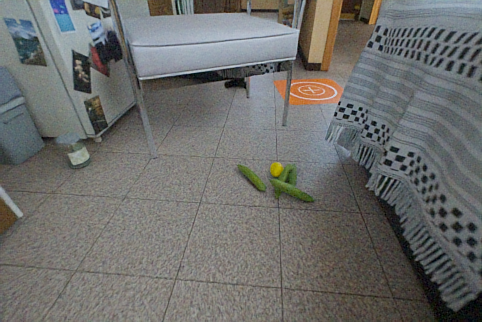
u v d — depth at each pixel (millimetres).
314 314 650
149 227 879
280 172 1068
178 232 861
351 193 1018
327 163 1185
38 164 1178
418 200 647
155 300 679
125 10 1892
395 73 772
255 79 2184
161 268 754
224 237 844
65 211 940
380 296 687
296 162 1191
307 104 1746
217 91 1948
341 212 935
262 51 1101
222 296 687
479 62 472
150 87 992
